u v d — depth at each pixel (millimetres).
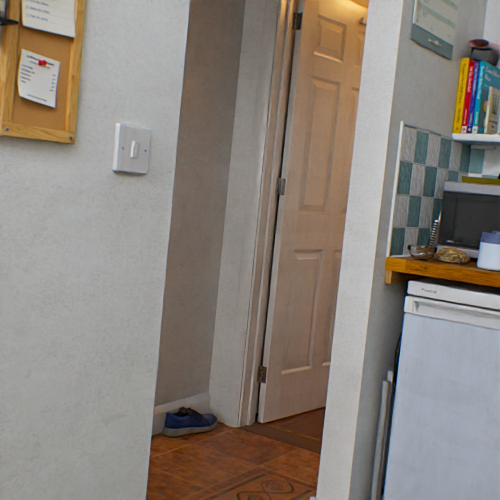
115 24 1376
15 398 1298
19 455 1320
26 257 1280
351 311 2393
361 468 2459
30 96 1225
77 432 1425
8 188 1234
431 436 2359
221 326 3579
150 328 1553
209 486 2819
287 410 3739
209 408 3622
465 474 2300
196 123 3312
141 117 1458
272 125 3436
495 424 2248
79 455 1436
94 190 1384
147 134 1463
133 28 1412
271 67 3396
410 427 2398
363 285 2369
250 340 3508
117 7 1374
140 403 1557
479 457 2276
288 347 3688
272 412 3650
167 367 3358
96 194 1389
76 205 1354
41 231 1299
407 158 2432
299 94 3503
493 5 2832
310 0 3478
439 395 2344
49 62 1254
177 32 1509
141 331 1533
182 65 1533
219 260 3566
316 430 3594
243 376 3511
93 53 1342
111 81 1385
